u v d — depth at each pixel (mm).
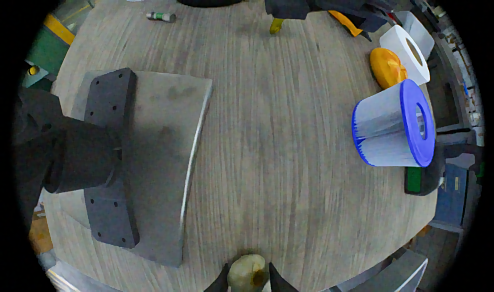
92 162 73
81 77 127
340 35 185
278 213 143
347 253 147
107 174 93
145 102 124
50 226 90
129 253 116
